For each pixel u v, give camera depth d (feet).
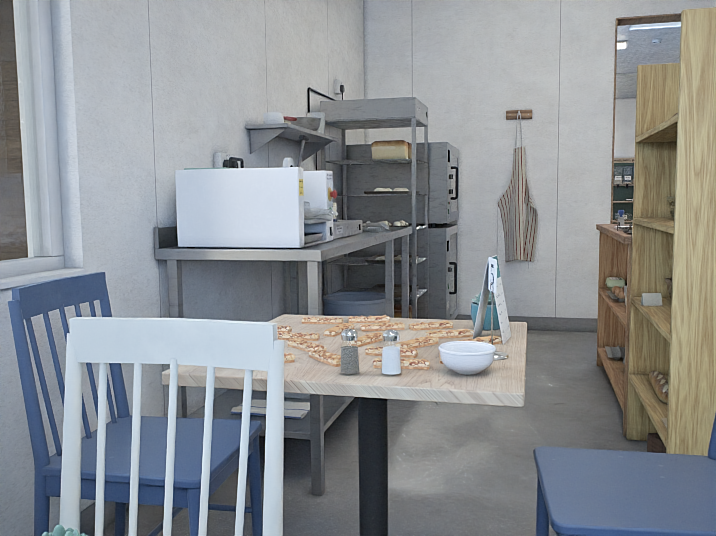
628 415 9.973
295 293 12.755
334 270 16.126
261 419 8.809
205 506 3.737
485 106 17.983
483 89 17.952
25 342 5.314
